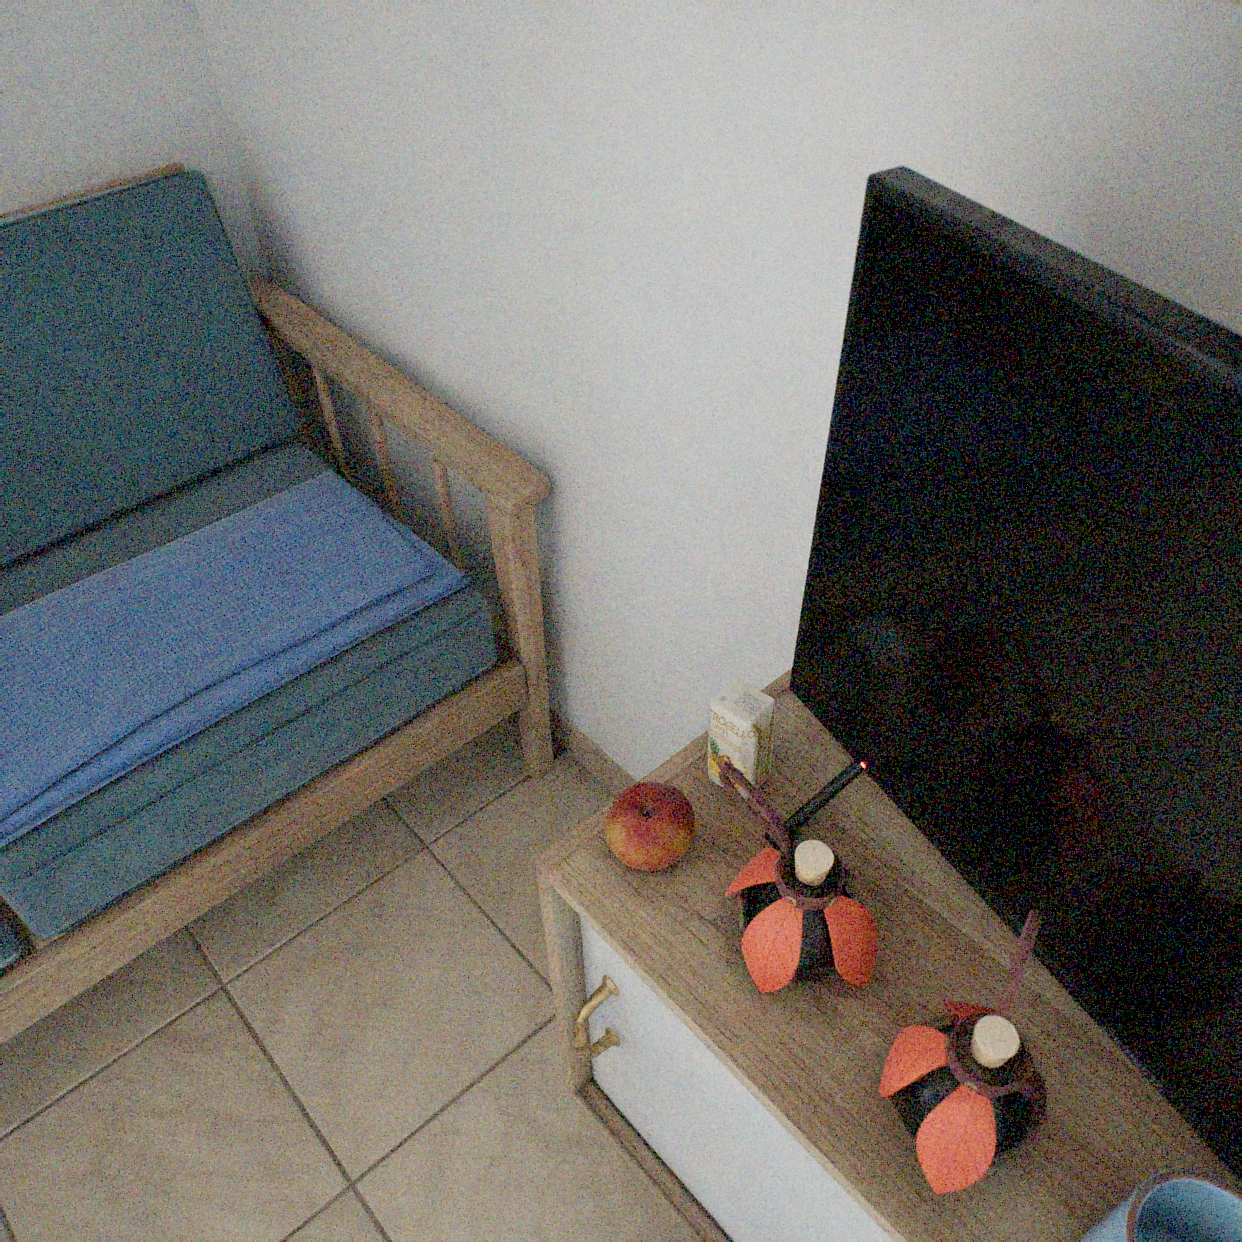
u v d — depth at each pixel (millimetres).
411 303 1341
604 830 785
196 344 1430
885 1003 721
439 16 1001
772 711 788
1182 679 496
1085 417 491
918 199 538
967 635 630
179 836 1169
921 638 673
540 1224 1179
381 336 1460
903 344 586
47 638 1238
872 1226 716
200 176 1378
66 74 1339
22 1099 1287
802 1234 843
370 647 1271
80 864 1097
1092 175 602
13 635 1240
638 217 925
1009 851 671
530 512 1263
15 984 1102
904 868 798
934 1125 596
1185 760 513
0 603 1340
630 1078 1015
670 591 1196
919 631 672
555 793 1609
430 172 1152
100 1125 1263
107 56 1360
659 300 959
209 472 1496
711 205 849
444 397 1401
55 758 1113
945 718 681
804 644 812
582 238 1001
